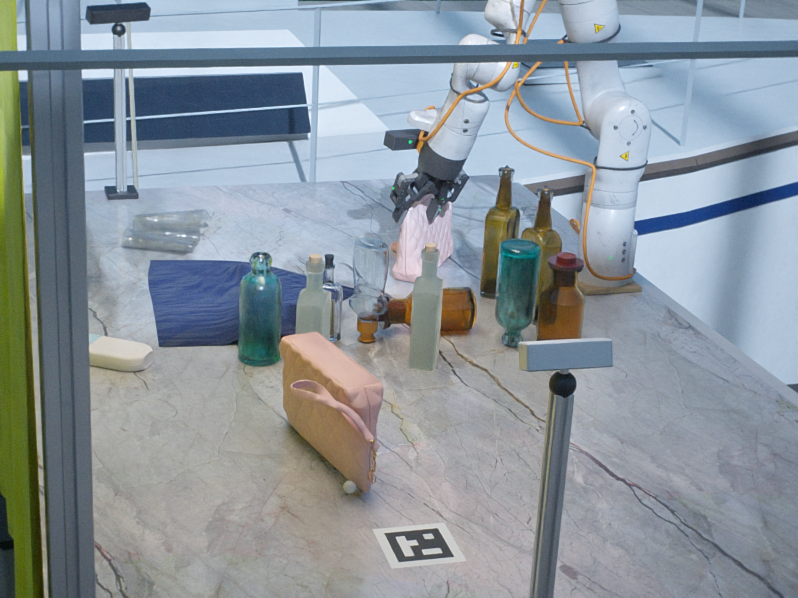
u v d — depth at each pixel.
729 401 2.133
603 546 1.726
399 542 1.710
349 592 1.605
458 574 1.651
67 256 1.220
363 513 1.770
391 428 1.992
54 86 1.167
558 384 1.443
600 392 2.139
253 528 1.723
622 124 2.424
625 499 1.837
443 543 1.713
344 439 1.798
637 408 2.094
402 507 1.789
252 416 2.004
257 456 1.894
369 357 2.216
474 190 3.072
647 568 1.685
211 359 2.178
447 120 2.334
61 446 1.271
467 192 3.056
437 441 1.962
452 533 1.736
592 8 2.348
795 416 2.097
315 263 2.064
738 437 2.022
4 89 1.277
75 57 0.408
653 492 1.859
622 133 2.431
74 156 1.183
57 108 1.174
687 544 1.741
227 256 2.607
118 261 2.554
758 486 1.889
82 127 1.177
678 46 0.467
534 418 2.045
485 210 2.944
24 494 1.372
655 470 1.916
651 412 2.084
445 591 1.617
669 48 0.466
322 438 1.851
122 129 2.856
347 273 2.557
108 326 2.276
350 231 2.775
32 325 2.264
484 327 2.354
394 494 1.818
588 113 2.478
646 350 2.299
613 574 1.669
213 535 1.703
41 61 0.405
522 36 2.270
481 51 0.446
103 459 1.865
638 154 2.458
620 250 2.513
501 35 2.323
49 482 1.280
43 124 1.166
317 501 1.792
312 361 1.839
